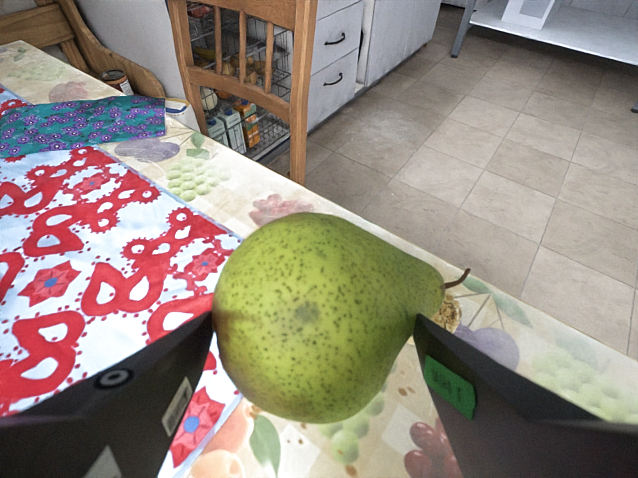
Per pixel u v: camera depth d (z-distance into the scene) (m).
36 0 1.008
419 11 2.002
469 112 1.946
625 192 1.527
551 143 1.764
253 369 0.096
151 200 0.382
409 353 0.276
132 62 1.023
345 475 0.222
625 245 1.325
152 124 0.479
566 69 2.344
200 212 0.372
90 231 0.351
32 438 0.053
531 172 1.605
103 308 0.295
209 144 0.454
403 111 1.938
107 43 1.130
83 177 0.405
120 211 0.370
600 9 2.557
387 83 2.152
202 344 0.111
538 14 2.133
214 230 0.355
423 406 0.250
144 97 0.533
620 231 1.373
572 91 2.138
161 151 0.442
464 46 2.565
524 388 0.077
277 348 0.092
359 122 1.854
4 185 0.393
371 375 0.098
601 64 2.409
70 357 0.267
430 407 0.250
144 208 0.374
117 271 0.320
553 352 0.279
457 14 3.030
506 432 0.073
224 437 0.235
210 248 0.340
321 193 1.480
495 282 1.201
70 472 0.061
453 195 1.490
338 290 0.094
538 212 1.433
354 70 1.699
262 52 1.395
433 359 0.104
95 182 0.399
